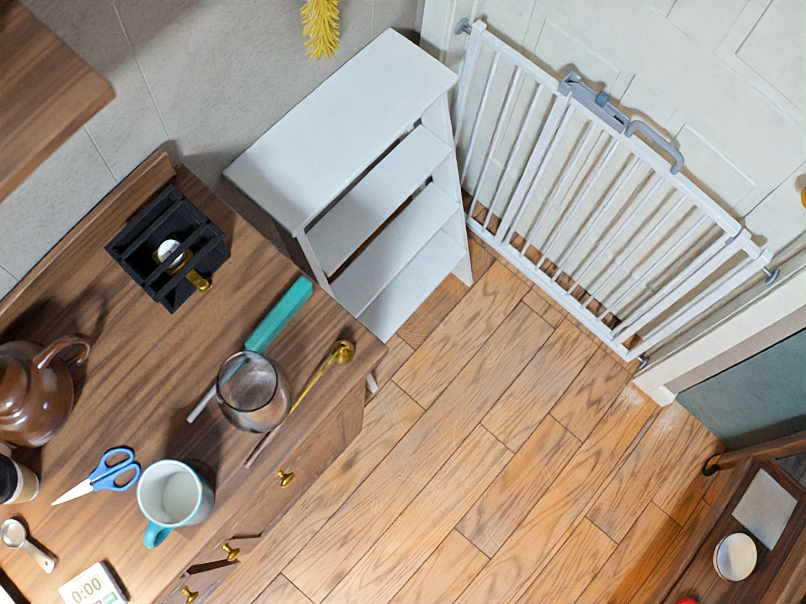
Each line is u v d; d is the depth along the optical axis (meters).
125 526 0.849
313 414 0.912
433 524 1.709
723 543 1.437
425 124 1.428
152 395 0.909
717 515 1.452
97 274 0.961
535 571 1.678
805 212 1.096
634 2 1.056
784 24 0.863
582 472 1.766
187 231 0.983
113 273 0.963
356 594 1.643
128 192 0.940
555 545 1.701
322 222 1.353
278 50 1.057
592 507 1.737
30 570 0.819
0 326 0.879
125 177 0.960
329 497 1.720
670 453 1.790
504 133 1.663
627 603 1.653
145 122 0.911
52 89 0.518
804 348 1.235
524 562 1.685
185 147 1.038
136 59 0.806
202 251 0.909
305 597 1.634
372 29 1.257
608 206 1.428
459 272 1.892
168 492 0.861
